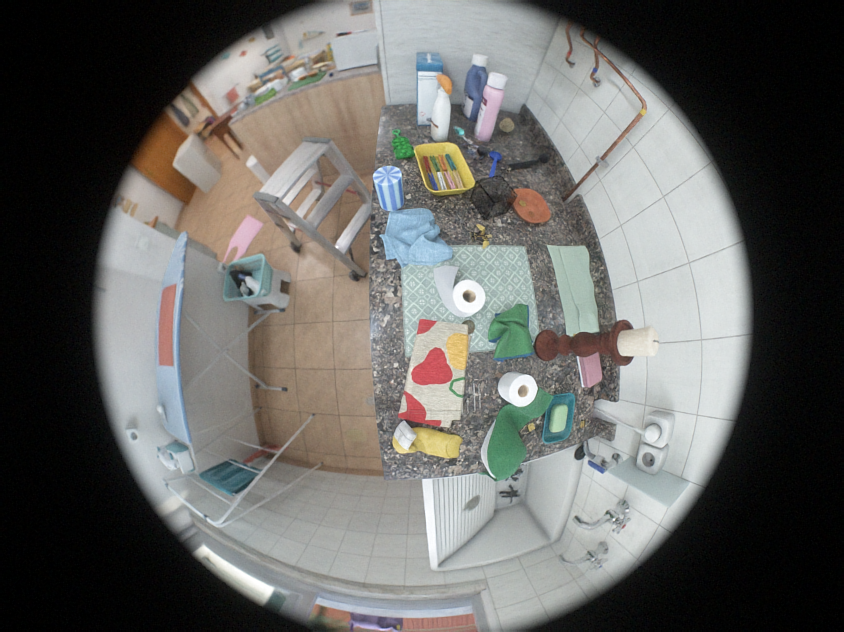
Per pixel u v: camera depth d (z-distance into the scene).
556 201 0.500
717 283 0.101
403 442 0.369
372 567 0.394
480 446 0.405
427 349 0.422
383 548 0.510
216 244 1.437
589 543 0.250
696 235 0.131
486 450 0.380
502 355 0.431
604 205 0.367
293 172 0.677
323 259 1.404
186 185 1.374
